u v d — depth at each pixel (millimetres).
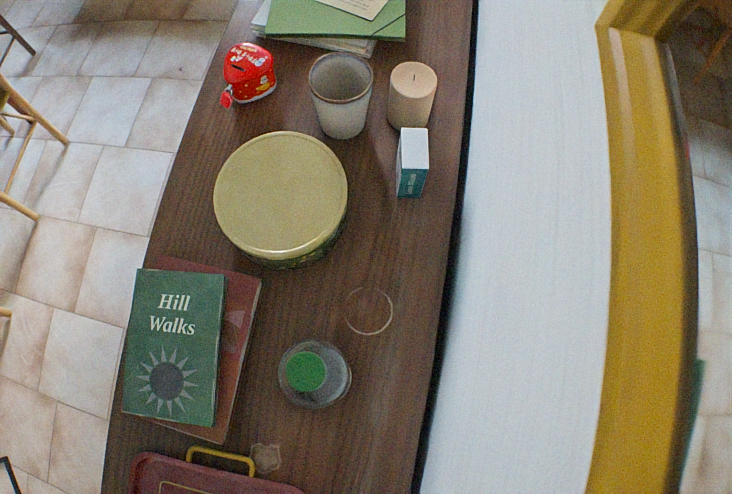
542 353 281
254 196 620
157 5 1895
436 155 721
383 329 648
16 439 1354
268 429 608
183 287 612
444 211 696
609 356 154
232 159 634
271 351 638
